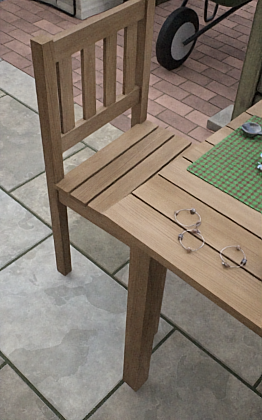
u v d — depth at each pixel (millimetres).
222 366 1521
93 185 1412
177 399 1436
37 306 1638
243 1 2609
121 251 1824
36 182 2068
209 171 1041
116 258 1799
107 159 1498
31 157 2181
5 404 1403
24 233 1864
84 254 1810
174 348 1552
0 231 1866
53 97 1217
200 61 2866
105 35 1276
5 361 1500
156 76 2723
